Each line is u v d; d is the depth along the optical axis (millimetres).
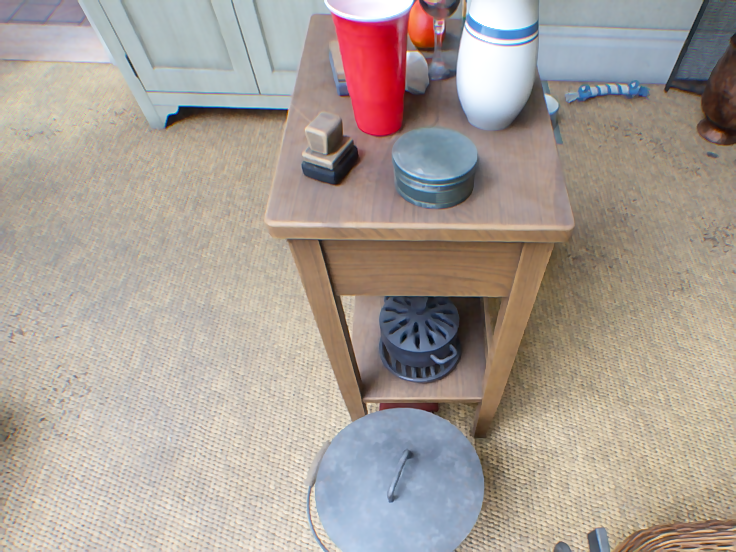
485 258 530
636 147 1586
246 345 1128
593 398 1097
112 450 985
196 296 1194
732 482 1009
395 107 497
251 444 1005
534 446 1030
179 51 1328
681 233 1387
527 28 447
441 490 671
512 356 711
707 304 1255
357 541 639
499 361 724
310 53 602
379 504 654
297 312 1183
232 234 1307
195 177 1417
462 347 905
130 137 1497
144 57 1336
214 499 944
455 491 675
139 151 1465
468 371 879
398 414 739
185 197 1372
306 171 474
